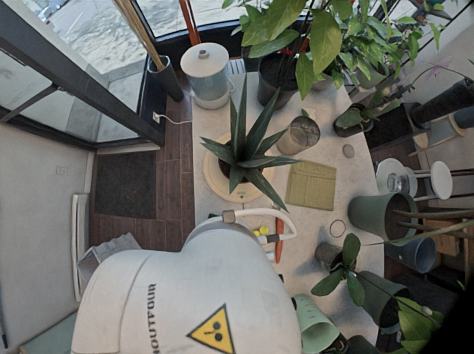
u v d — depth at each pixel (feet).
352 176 1.304
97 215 4.497
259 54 1.033
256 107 1.864
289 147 1.356
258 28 0.830
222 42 4.379
